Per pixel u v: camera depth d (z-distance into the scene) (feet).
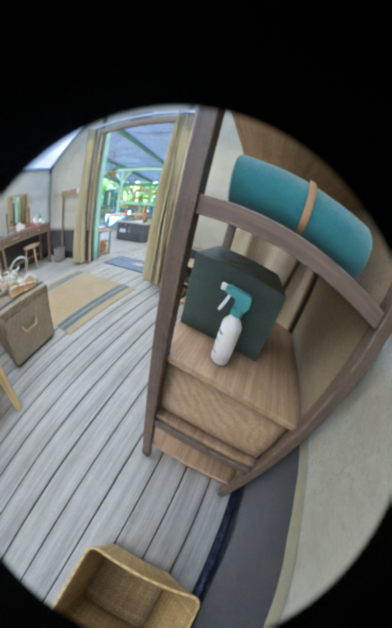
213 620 0.924
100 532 2.040
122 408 3.539
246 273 1.422
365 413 0.826
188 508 2.617
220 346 1.591
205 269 1.563
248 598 0.869
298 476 1.415
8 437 2.358
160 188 4.349
